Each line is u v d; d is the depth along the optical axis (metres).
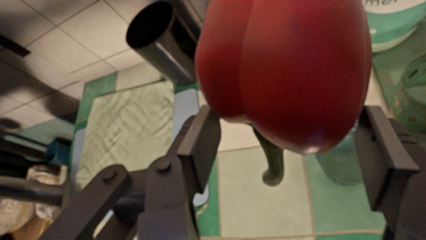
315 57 0.066
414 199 0.054
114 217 0.090
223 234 0.266
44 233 0.065
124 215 0.084
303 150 0.075
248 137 0.296
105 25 0.355
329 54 0.065
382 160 0.069
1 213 0.836
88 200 0.074
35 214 0.971
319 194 0.239
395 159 0.065
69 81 0.513
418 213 0.052
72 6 0.317
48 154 0.818
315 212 0.234
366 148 0.085
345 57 0.065
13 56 0.424
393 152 0.068
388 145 0.070
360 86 0.068
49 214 0.875
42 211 0.868
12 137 0.846
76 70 0.457
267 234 0.247
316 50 0.066
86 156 0.401
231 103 0.088
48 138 0.854
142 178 0.085
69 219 0.068
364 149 0.088
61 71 0.478
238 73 0.083
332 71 0.065
